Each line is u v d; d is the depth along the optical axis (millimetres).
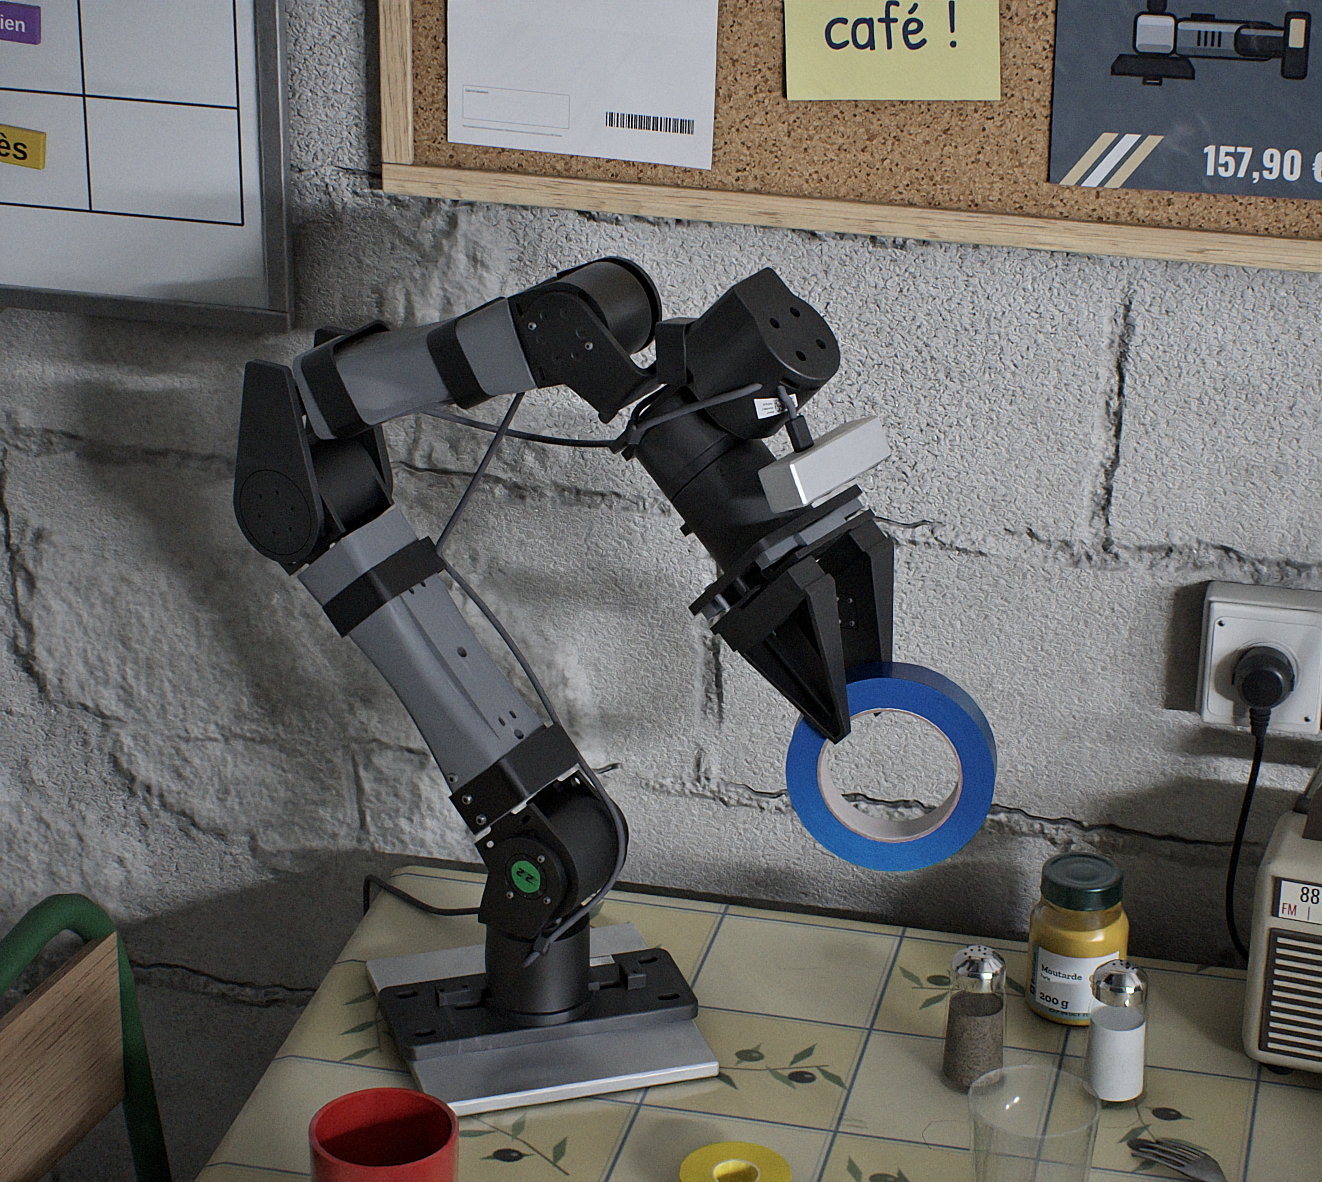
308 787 2388
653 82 2116
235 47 2171
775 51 2093
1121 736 2234
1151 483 2160
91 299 2258
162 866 2441
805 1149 2033
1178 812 2246
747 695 2283
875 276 2148
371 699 2349
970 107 2079
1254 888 2255
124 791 2424
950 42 2064
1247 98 2037
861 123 2098
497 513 2272
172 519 2329
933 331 2153
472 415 2248
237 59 2174
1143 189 2072
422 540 2096
